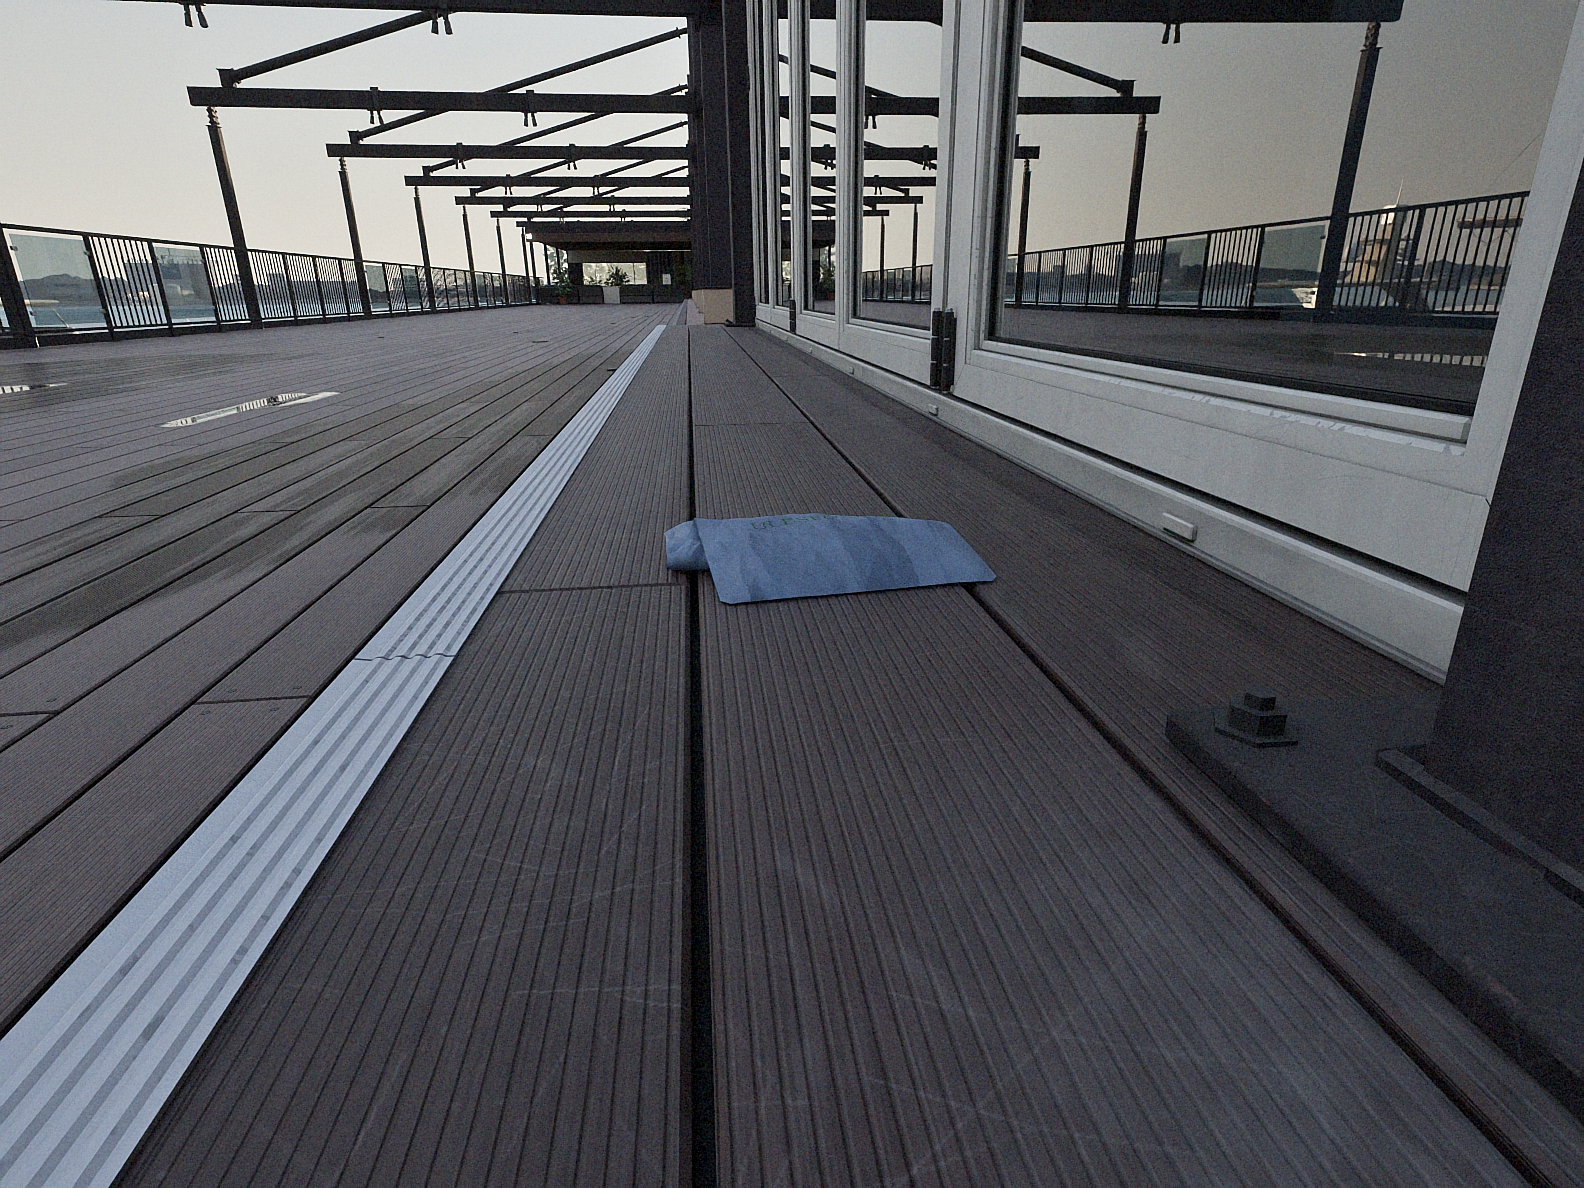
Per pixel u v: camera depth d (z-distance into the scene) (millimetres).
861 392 1490
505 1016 214
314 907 253
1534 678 240
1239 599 488
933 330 1118
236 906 250
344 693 382
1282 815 270
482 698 382
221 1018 214
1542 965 208
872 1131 184
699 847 315
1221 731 313
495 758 332
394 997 221
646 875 264
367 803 304
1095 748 333
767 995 219
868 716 360
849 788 309
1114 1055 201
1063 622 458
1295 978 223
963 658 415
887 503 743
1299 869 264
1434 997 217
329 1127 187
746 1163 177
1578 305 224
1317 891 254
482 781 317
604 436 1072
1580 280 223
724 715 363
